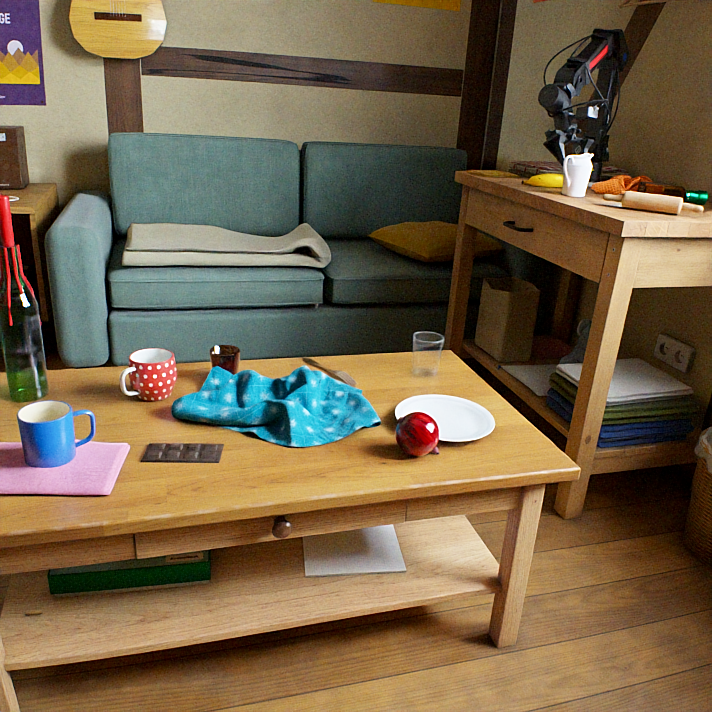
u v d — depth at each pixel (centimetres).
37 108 265.8
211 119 286.5
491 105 317.1
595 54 185.5
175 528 99.4
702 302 198.0
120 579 123.0
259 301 236.3
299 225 273.9
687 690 128.9
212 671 127.2
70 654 110.1
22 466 104.7
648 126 215.6
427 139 317.0
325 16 283.5
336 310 246.6
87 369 144.8
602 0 232.9
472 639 139.0
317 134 301.5
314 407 129.6
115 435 118.9
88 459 108.3
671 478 205.7
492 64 311.9
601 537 175.0
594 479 202.2
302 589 128.3
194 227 261.4
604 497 193.2
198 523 100.0
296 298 239.9
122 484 104.7
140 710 117.9
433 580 133.0
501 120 308.6
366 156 279.8
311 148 273.6
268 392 132.6
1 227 117.8
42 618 117.0
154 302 226.0
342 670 129.4
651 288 218.7
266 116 292.3
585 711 123.6
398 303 254.5
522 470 116.3
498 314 232.5
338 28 286.9
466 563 138.6
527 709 123.5
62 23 256.5
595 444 173.6
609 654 137.3
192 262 229.2
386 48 295.7
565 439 225.3
